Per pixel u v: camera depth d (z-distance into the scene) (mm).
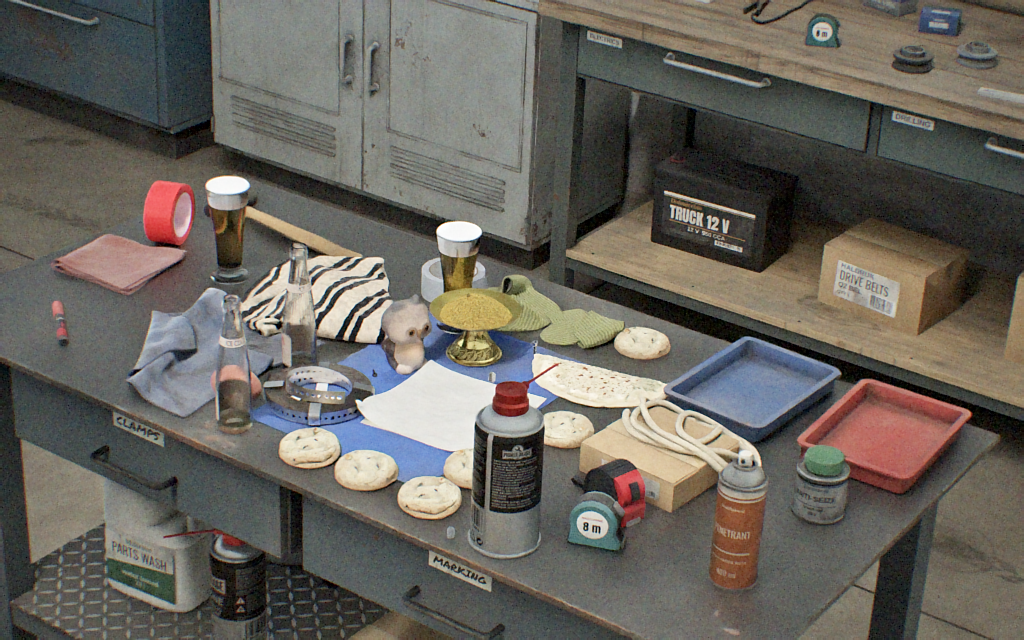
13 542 3509
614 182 5751
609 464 2823
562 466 2960
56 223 5701
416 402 3105
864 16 4825
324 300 3322
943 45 4656
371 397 3078
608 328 3310
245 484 3023
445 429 3034
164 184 3558
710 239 5120
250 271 3508
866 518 2866
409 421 3051
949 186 5234
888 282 4796
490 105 5350
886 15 4839
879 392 3160
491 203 5471
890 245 4882
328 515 2937
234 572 3352
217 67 5905
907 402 3138
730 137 5577
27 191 5895
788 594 2686
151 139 6187
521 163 5359
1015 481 4645
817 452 2841
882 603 3199
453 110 5432
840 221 5466
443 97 5436
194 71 6074
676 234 5171
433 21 5361
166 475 3129
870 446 3043
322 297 3328
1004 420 4903
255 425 3029
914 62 4453
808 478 2822
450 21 5327
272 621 3524
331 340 3288
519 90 5274
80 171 6045
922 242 4908
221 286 3450
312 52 5660
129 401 3078
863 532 2833
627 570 2722
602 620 2618
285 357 3164
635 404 3131
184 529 3498
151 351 3153
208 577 3557
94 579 3616
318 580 3643
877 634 3227
